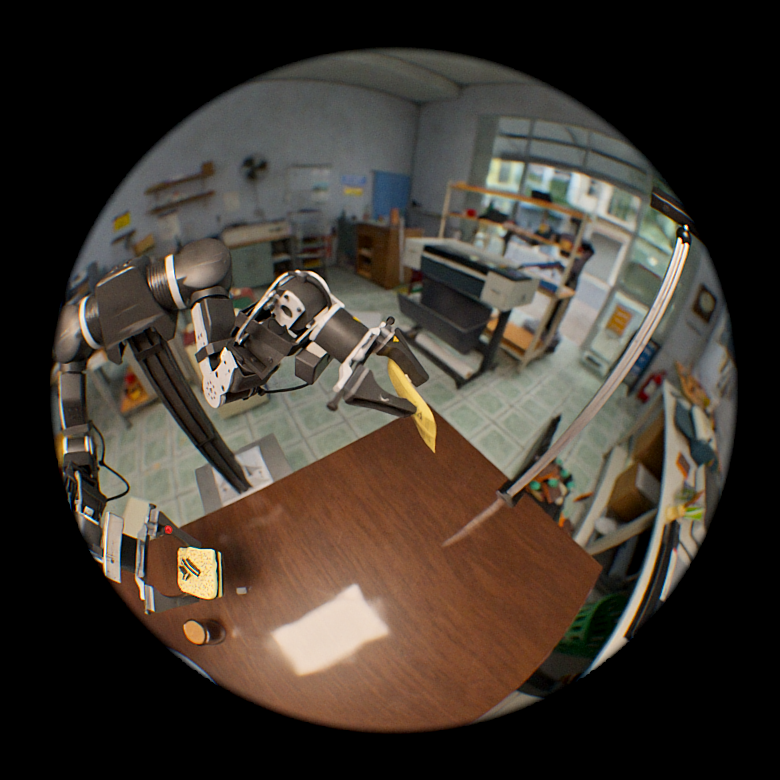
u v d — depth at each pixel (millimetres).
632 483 918
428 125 2875
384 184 3578
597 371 2495
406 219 4431
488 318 1726
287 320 267
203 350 322
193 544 256
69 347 160
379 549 463
